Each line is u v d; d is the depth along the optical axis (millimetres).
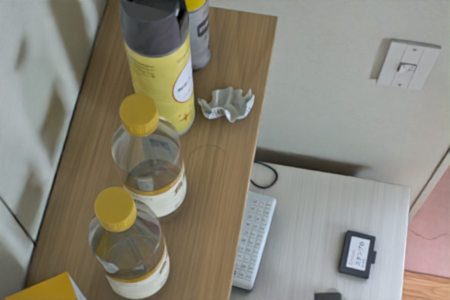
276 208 1407
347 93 1241
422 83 1158
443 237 2273
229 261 841
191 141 900
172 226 857
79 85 928
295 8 1056
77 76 913
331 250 1375
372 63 1147
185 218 861
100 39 957
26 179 787
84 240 850
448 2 985
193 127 908
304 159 1502
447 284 2215
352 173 1522
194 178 881
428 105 1229
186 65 783
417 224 2290
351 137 1380
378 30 1068
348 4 1026
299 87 1250
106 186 877
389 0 1003
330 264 1364
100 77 935
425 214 2303
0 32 655
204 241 850
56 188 875
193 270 837
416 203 1592
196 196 872
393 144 1376
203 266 839
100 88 929
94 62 943
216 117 909
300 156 1493
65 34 839
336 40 1109
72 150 895
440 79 1154
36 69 762
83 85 931
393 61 1118
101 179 880
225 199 871
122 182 771
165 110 836
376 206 1410
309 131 1388
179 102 832
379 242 1382
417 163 1429
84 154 893
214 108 894
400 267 1363
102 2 972
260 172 1436
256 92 928
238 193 874
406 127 1309
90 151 894
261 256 1350
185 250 846
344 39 1103
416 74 1139
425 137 1330
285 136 1424
